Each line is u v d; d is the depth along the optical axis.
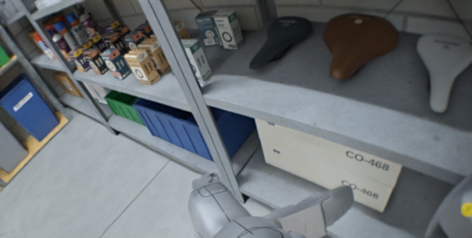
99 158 1.667
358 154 0.624
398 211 0.668
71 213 1.435
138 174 1.428
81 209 1.424
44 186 1.721
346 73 0.484
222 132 0.989
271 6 0.818
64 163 1.801
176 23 0.949
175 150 1.256
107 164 1.593
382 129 0.418
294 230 0.182
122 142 1.679
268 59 0.644
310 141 0.733
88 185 1.536
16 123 2.231
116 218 1.284
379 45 0.490
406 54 0.503
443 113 0.374
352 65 0.486
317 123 0.493
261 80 0.649
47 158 1.952
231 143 1.052
